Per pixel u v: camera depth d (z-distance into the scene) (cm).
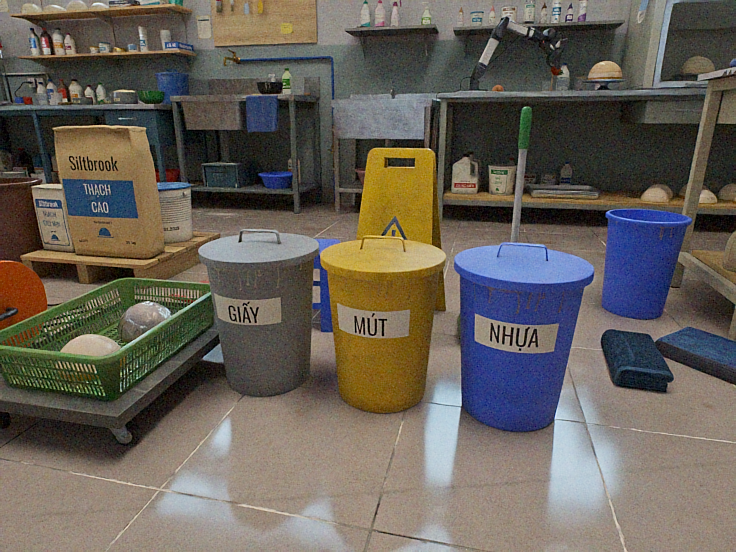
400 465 100.9
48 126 464.7
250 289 114.5
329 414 118.3
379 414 118.3
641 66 293.9
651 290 169.8
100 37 425.0
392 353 112.5
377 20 360.3
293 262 114.7
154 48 416.6
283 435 110.5
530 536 83.6
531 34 307.5
